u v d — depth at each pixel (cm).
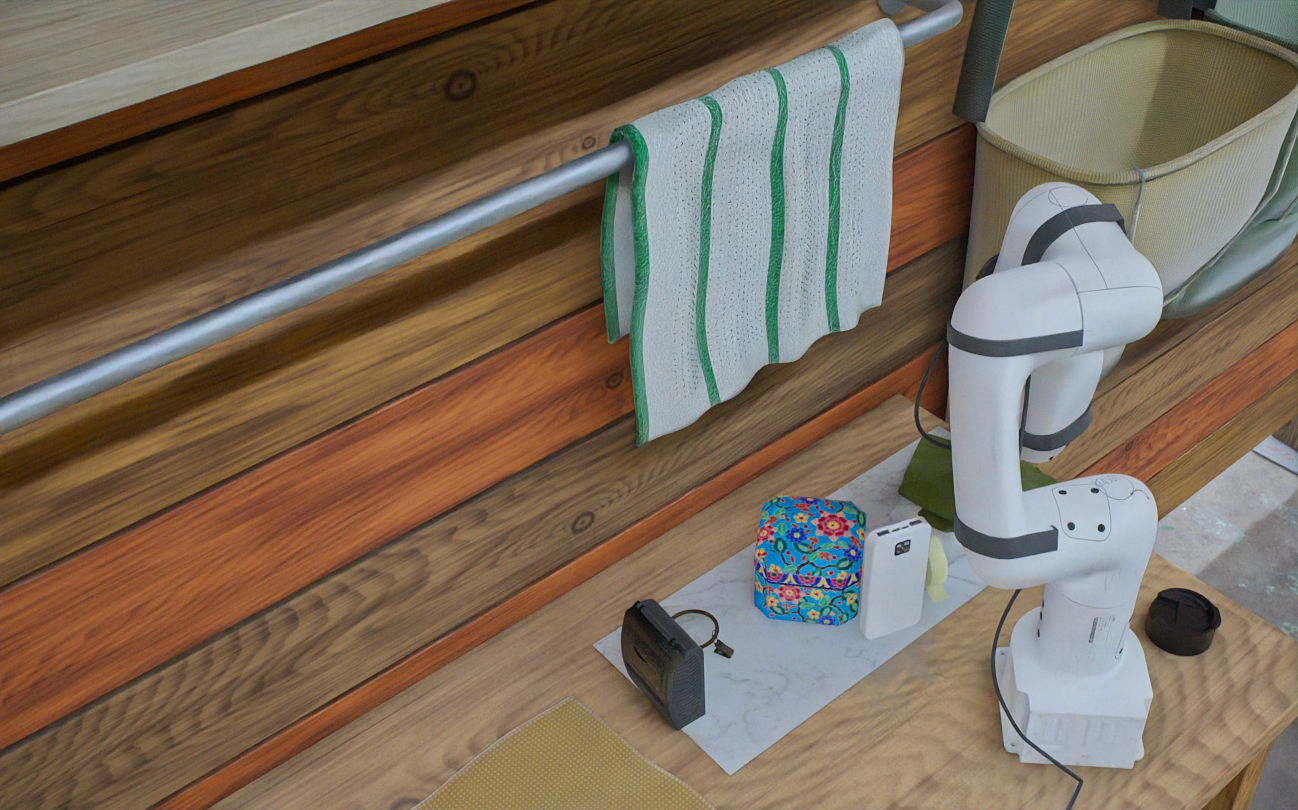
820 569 139.2
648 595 148.1
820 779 129.0
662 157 112.1
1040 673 128.3
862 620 140.8
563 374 132.6
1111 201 142.9
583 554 148.4
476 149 113.1
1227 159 149.3
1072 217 112.6
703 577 149.8
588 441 139.8
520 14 109.6
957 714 134.4
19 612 105.6
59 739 113.9
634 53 119.3
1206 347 232.9
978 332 107.7
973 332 108.0
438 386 122.8
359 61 103.3
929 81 148.3
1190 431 246.3
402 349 118.0
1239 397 254.2
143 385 103.2
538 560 143.5
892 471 162.3
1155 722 132.9
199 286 102.4
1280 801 225.9
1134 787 127.2
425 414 123.3
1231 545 272.0
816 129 124.3
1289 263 239.2
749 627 143.9
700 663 129.7
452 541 133.6
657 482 150.6
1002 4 143.9
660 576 150.3
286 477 116.4
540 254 123.2
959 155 158.5
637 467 147.0
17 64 71.3
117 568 109.5
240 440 111.5
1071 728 125.9
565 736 133.6
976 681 137.5
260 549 118.3
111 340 99.8
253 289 105.5
